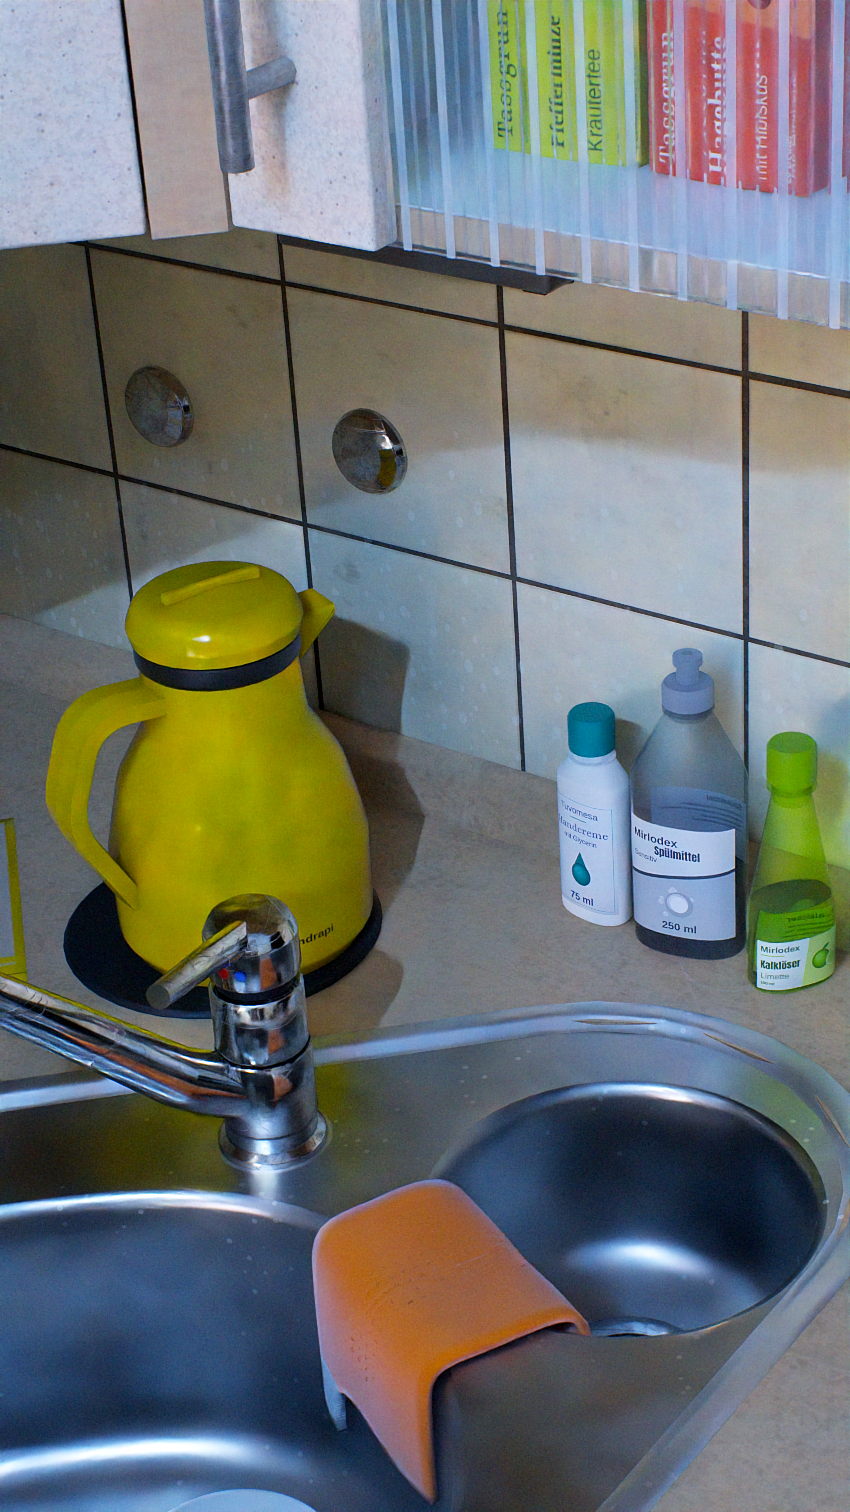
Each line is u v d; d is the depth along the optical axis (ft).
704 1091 4.729
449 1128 4.681
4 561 6.144
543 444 5.049
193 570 4.958
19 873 5.476
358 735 5.643
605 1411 4.058
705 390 4.773
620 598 5.103
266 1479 4.719
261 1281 4.607
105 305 5.582
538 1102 4.743
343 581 5.522
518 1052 4.861
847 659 4.847
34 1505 4.713
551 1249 4.856
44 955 5.208
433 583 5.374
